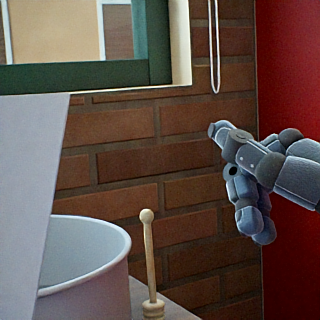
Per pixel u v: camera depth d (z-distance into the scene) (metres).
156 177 1.010
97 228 0.571
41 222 0.228
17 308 0.214
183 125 1.024
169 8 1.054
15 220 0.231
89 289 0.424
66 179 0.921
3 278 0.220
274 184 0.361
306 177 0.350
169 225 1.032
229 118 1.076
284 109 1.047
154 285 0.509
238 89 1.079
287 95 1.036
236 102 1.080
